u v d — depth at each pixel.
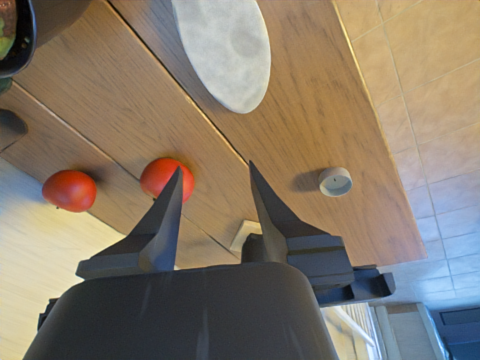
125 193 0.367
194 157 0.302
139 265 0.104
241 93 0.228
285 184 0.318
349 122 0.247
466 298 2.353
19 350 0.293
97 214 0.416
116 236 0.455
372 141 0.260
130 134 0.288
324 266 0.107
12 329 0.296
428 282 2.210
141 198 0.372
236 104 0.236
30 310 0.318
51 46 0.225
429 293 2.362
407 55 0.955
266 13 0.190
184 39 0.200
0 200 0.335
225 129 0.269
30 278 0.331
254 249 0.367
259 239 0.379
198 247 0.458
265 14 0.190
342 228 0.371
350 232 0.376
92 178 0.351
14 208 0.345
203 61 0.211
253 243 0.376
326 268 0.107
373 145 0.263
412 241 0.376
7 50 0.132
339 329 1.250
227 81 0.221
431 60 0.958
